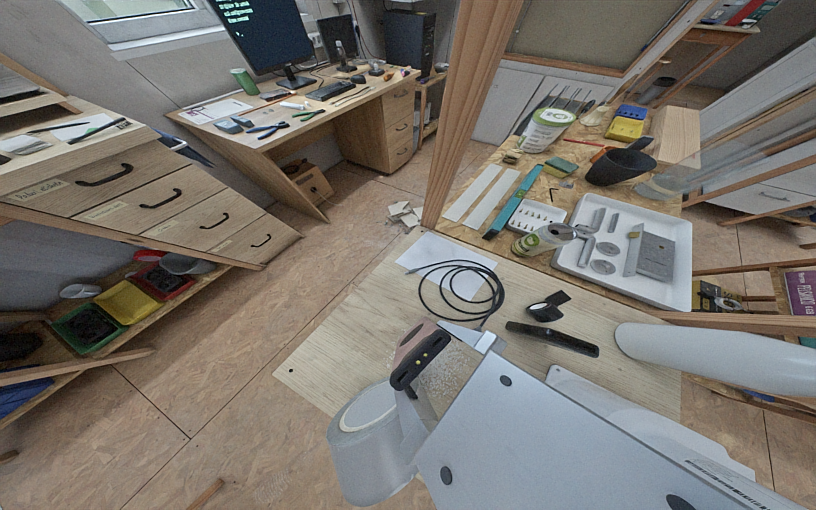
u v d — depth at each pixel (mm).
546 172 551
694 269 1236
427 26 1106
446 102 144
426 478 82
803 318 187
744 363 167
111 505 703
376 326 278
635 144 558
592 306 296
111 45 667
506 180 532
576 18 1164
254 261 1091
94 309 872
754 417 854
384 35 1204
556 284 314
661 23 1057
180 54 744
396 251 344
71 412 837
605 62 1266
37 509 696
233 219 841
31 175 409
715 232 1395
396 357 173
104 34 656
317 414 843
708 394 895
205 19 793
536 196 501
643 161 475
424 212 320
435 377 246
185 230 723
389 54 1287
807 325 183
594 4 1096
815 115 1048
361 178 1661
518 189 459
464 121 151
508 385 92
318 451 782
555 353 262
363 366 252
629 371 252
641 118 700
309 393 236
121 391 877
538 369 252
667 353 215
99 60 630
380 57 1422
